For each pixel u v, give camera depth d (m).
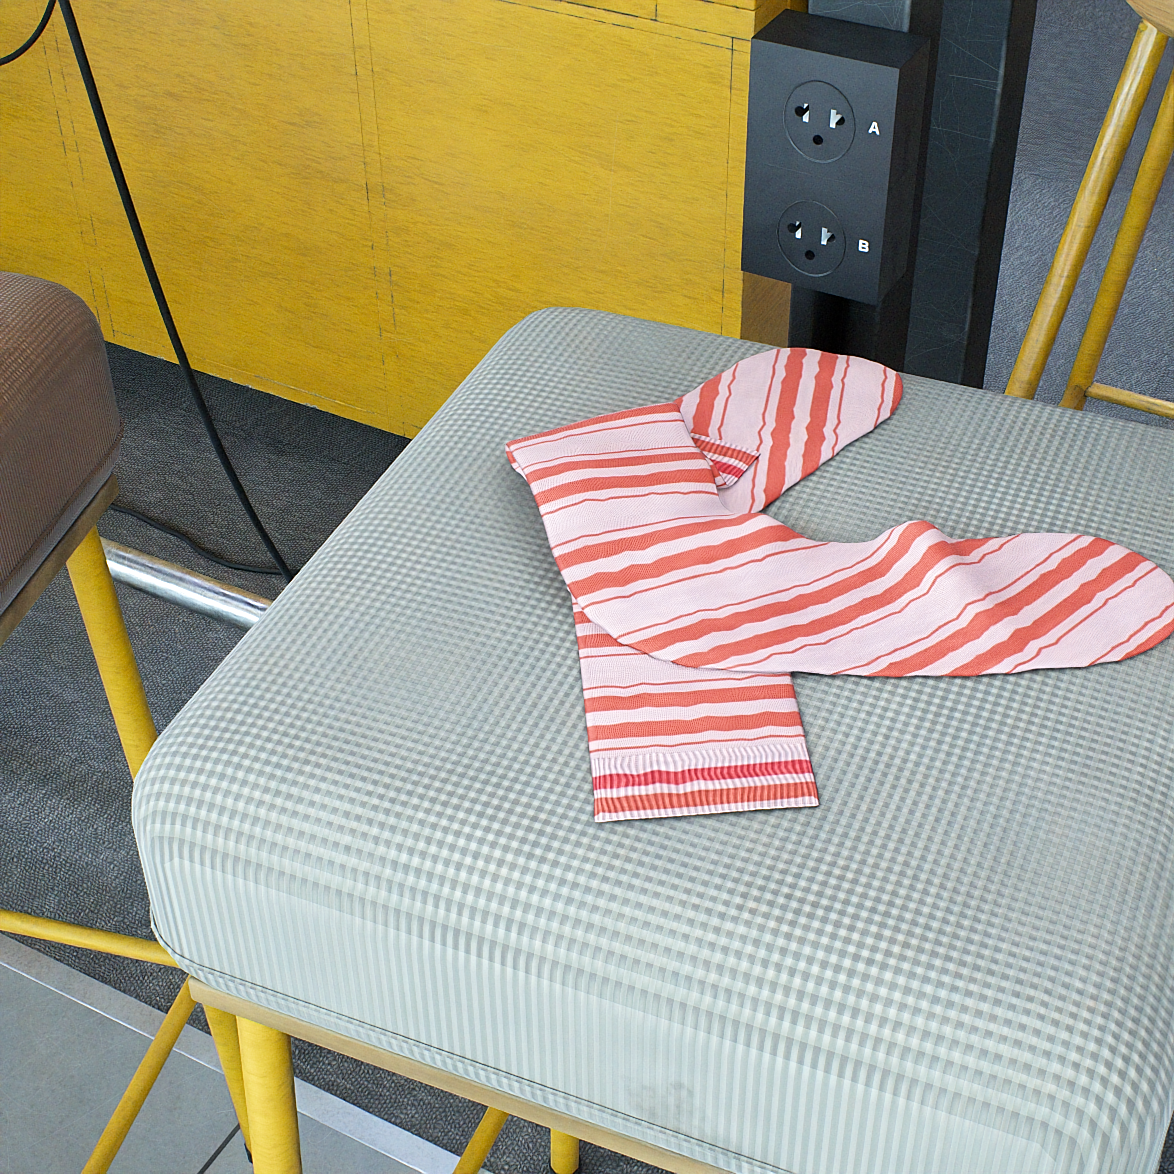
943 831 0.635
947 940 0.602
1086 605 0.721
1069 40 2.937
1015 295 2.351
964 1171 0.602
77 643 1.863
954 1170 0.604
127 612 1.899
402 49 1.648
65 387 0.920
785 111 0.878
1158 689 0.690
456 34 1.611
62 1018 1.511
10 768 1.730
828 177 0.886
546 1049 0.655
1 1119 1.438
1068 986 0.589
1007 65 1.031
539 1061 0.661
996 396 0.843
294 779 0.665
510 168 1.663
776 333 1.722
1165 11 1.178
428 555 0.754
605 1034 0.636
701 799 0.645
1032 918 0.608
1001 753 0.663
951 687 0.689
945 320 1.135
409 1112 1.438
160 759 0.684
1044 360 1.350
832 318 0.959
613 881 0.626
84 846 1.654
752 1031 0.607
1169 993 0.602
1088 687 0.690
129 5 1.777
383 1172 1.398
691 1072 0.629
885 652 0.701
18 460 0.887
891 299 0.972
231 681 0.705
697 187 1.578
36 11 1.841
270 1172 0.832
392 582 0.742
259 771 0.668
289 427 2.148
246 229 1.868
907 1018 0.591
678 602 0.717
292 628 0.724
